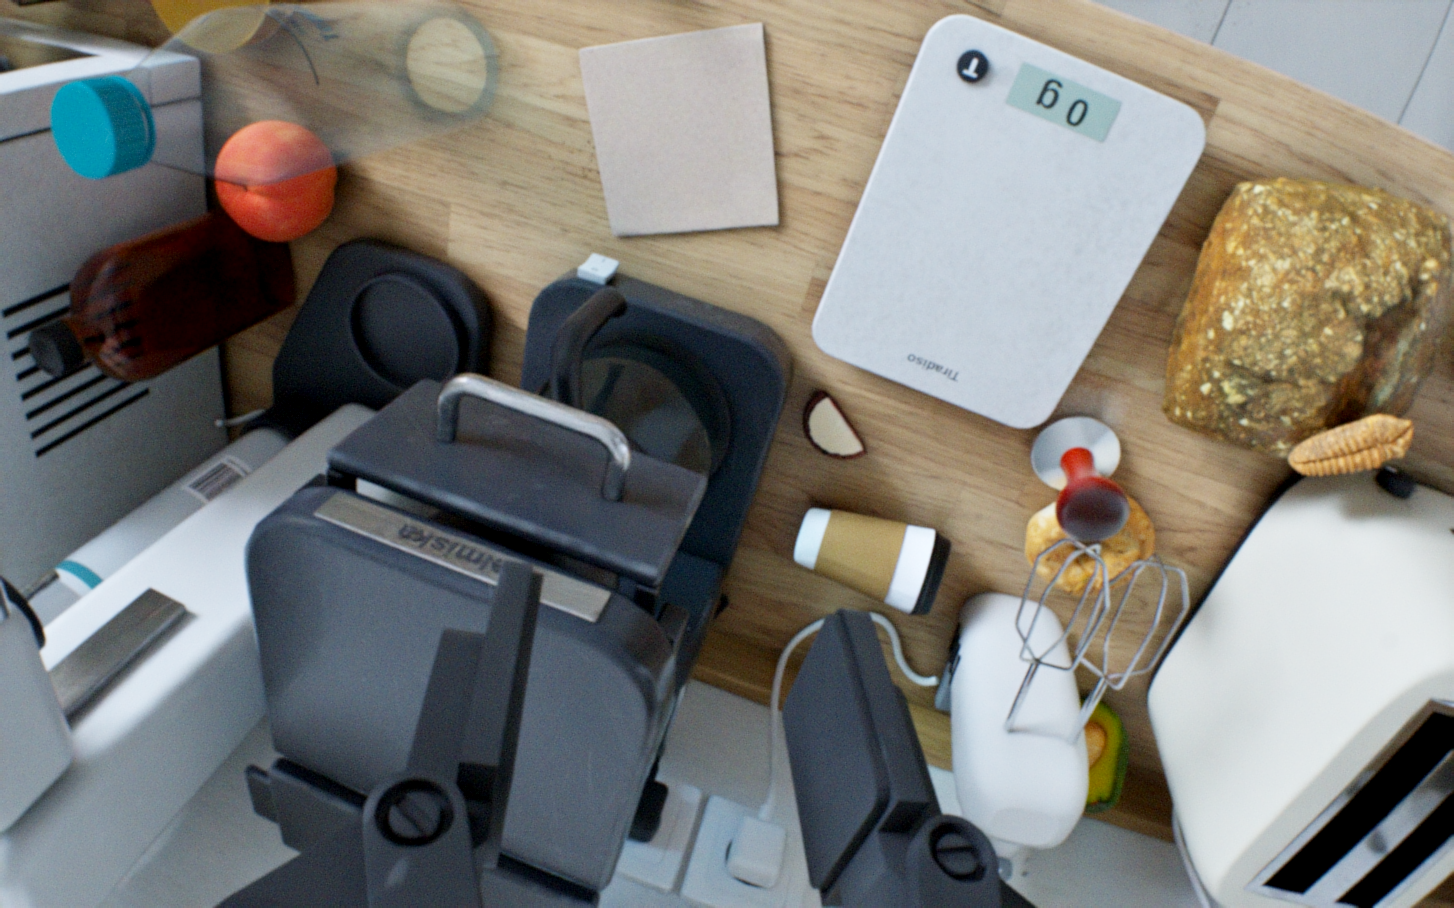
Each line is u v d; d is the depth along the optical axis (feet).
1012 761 1.529
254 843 1.545
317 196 1.753
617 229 1.767
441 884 0.276
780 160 1.619
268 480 1.740
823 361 1.815
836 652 0.439
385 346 1.990
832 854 0.394
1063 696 1.687
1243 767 1.485
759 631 2.271
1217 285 1.386
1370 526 1.407
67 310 1.629
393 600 0.987
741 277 1.762
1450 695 1.157
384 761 1.184
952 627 2.101
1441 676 1.146
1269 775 1.404
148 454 2.029
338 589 1.004
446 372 1.985
